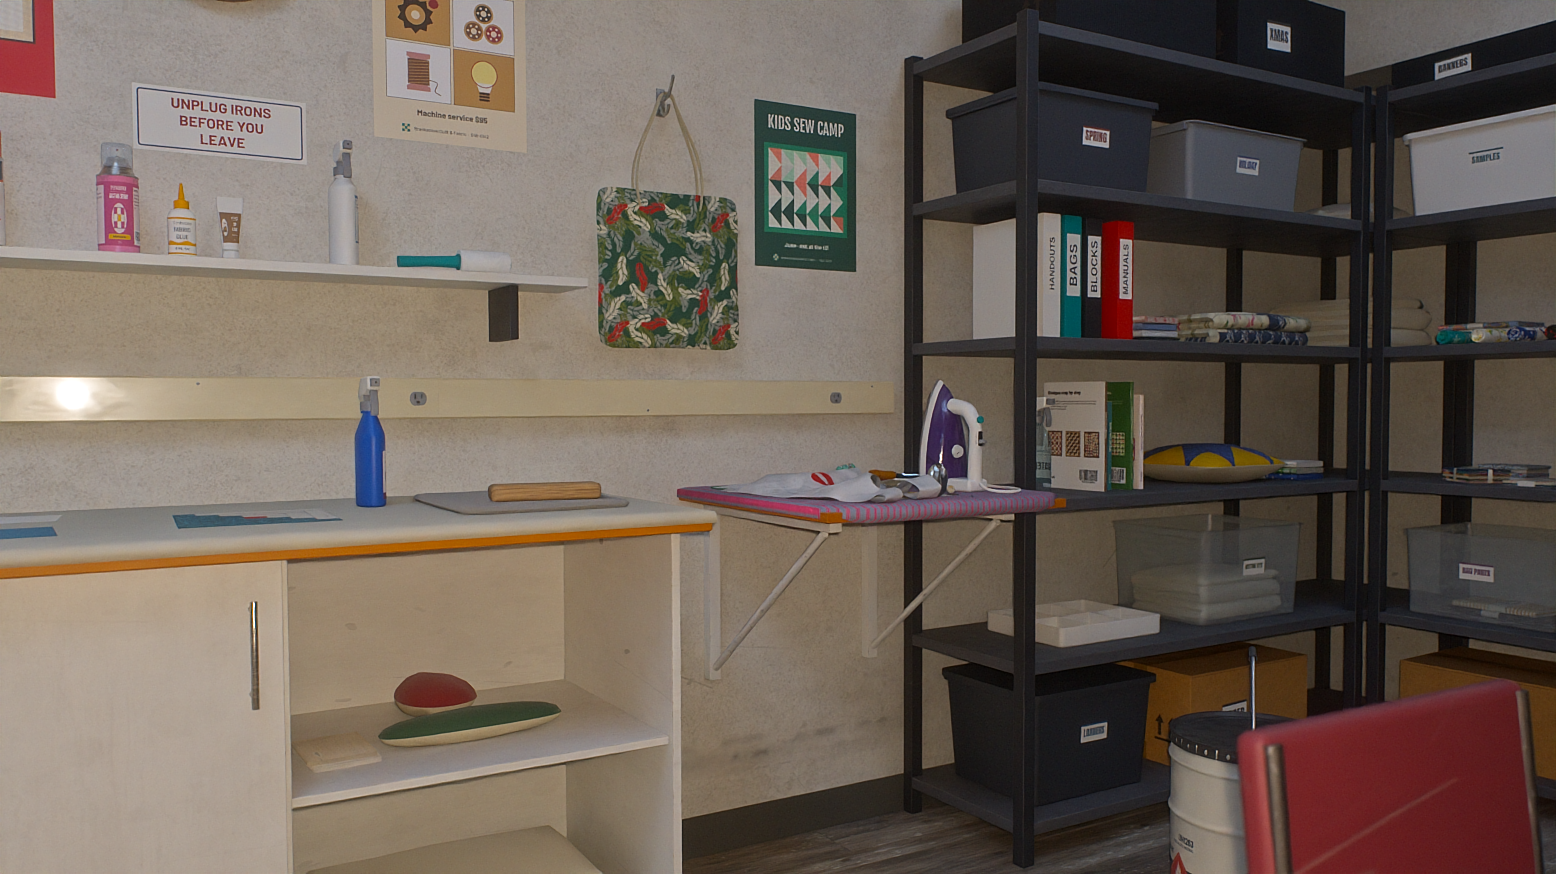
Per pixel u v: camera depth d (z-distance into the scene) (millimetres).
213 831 1733
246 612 1746
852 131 2967
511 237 2521
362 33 2350
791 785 2937
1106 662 2851
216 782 1733
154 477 2184
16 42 2051
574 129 2587
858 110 2976
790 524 2445
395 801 2422
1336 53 3325
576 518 1962
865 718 3049
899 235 3056
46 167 2080
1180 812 2395
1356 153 3335
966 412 2557
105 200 2028
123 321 2150
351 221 2224
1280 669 3294
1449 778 1100
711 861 2778
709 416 2783
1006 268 2882
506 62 2502
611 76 2628
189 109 2193
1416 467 3742
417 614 2433
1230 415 3716
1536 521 3439
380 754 2048
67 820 1636
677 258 2668
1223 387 3737
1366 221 3335
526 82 2527
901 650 3103
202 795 1724
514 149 2517
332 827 2359
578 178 2595
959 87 3143
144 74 2154
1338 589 3765
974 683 2976
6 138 2048
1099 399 2962
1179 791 2401
